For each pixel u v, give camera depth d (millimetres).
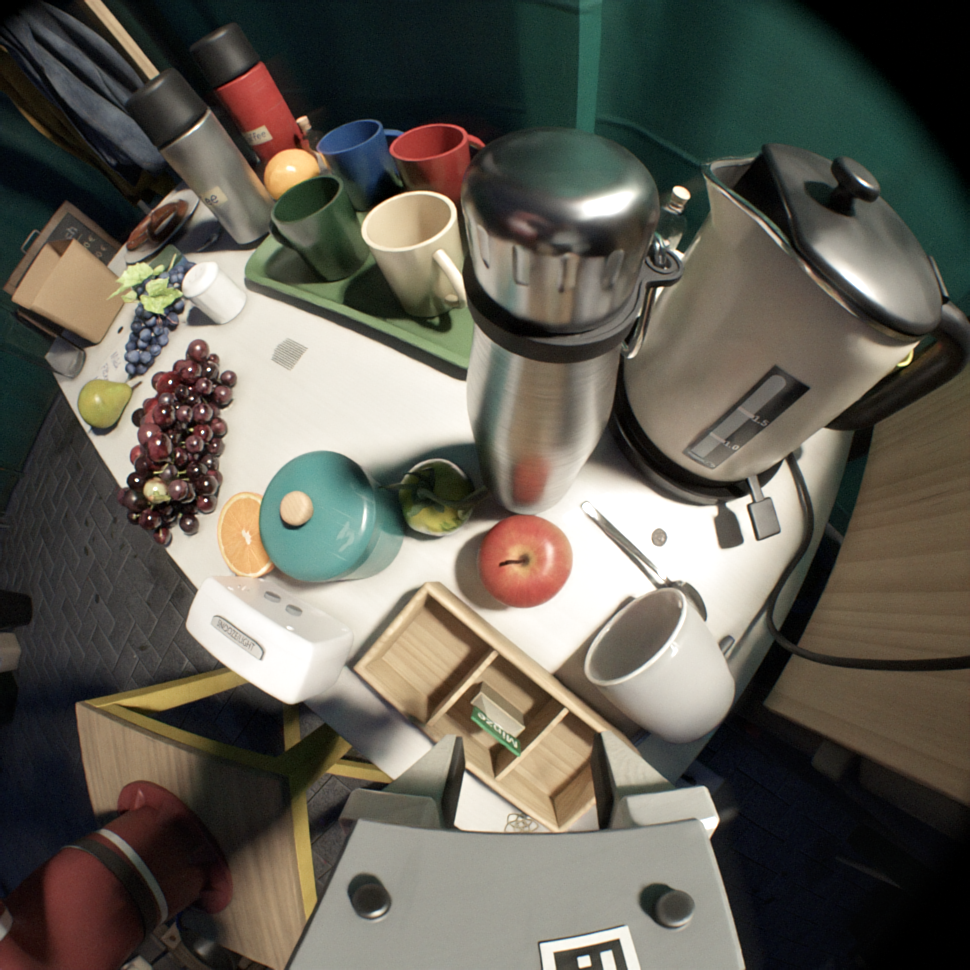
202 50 209
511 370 114
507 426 146
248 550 316
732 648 244
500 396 132
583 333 88
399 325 353
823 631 189
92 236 1061
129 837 275
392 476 334
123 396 424
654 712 193
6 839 1523
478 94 370
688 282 155
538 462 164
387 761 295
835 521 610
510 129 407
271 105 317
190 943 768
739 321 131
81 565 1462
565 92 252
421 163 277
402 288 306
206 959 743
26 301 438
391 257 266
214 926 307
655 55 195
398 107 437
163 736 377
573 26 169
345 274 374
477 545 308
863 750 102
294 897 295
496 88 345
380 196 374
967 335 58
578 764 255
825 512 235
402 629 288
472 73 337
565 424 133
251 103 301
